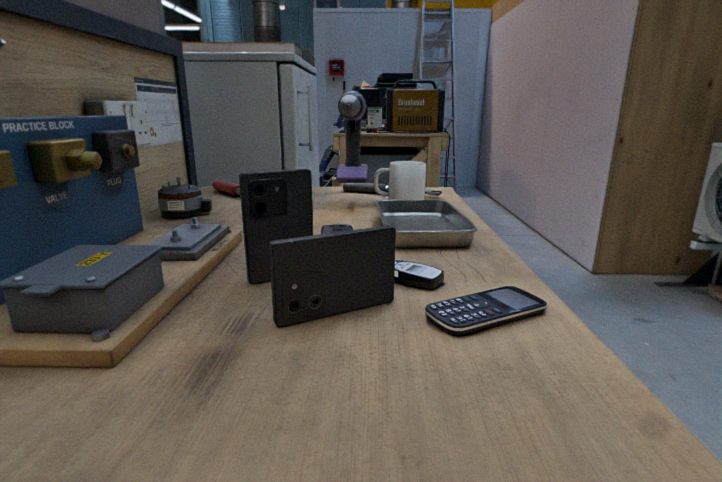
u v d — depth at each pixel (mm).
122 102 829
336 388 342
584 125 3198
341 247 443
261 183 512
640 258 3039
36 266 412
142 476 259
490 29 5823
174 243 589
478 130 6264
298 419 308
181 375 358
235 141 1361
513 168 4809
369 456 275
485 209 5060
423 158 3017
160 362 376
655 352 2086
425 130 3070
